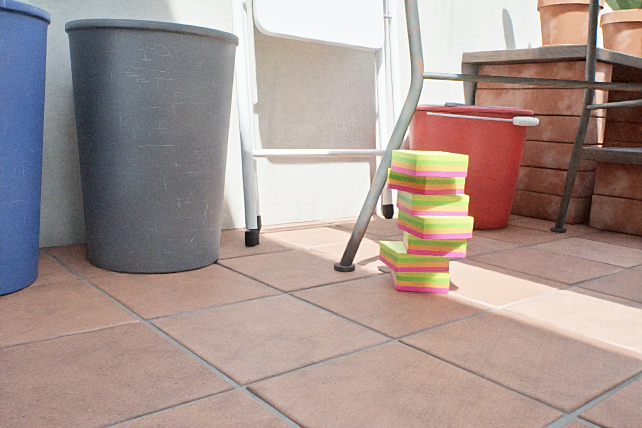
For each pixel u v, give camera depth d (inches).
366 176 58.40
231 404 19.51
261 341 25.11
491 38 68.00
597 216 56.88
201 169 34.67
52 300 29.09
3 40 26.99
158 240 34.14
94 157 33.58
